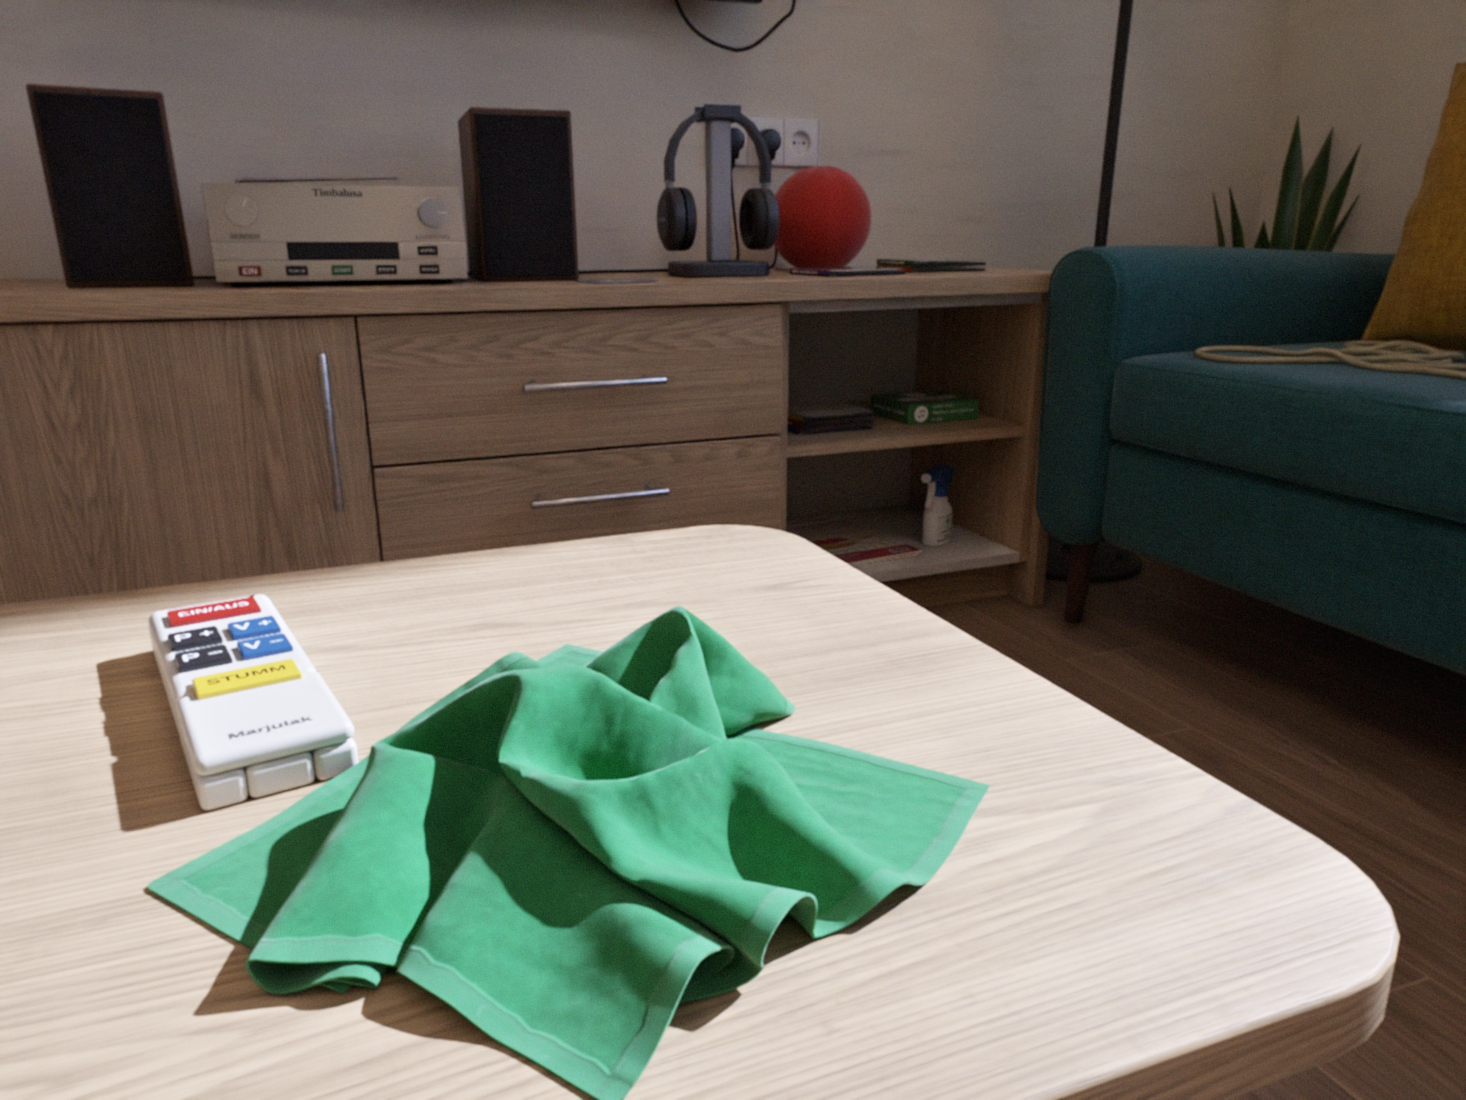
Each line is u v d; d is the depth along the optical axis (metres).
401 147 1.706
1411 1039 0.900
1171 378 1.483
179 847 0.368
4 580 1.282
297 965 0.305
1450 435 1.138
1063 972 0.305
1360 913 0.331
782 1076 0.268
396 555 1.448
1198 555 1.495
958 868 0.353
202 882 0.347
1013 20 2.048
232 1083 0.268
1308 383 1.307
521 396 1.452
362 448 1.392
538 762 0.358
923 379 2.109
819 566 0.667
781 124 1.920
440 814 0.353
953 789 0.399
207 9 1.563
